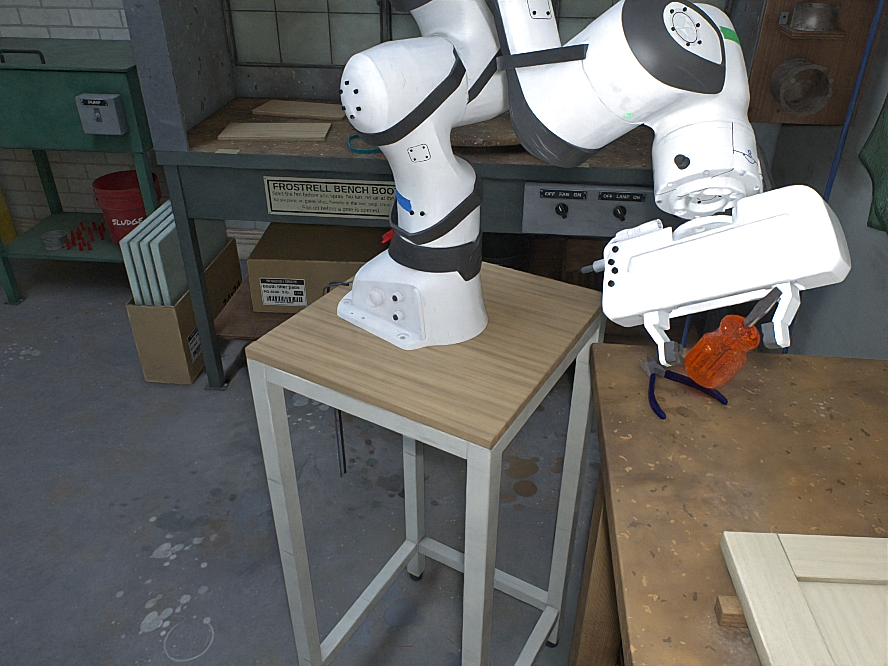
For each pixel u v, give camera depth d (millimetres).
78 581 1700
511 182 1886
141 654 1539
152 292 2221
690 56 563
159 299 2234
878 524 736
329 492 1954
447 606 1646
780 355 1002
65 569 1730
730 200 641
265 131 2040
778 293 542
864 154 1431
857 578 632
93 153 3008
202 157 1923
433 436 866
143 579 1706
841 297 1779
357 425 2198
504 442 864
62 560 1753
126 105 2343
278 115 2217
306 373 934
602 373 963
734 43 637
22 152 3040
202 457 2072
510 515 1886
